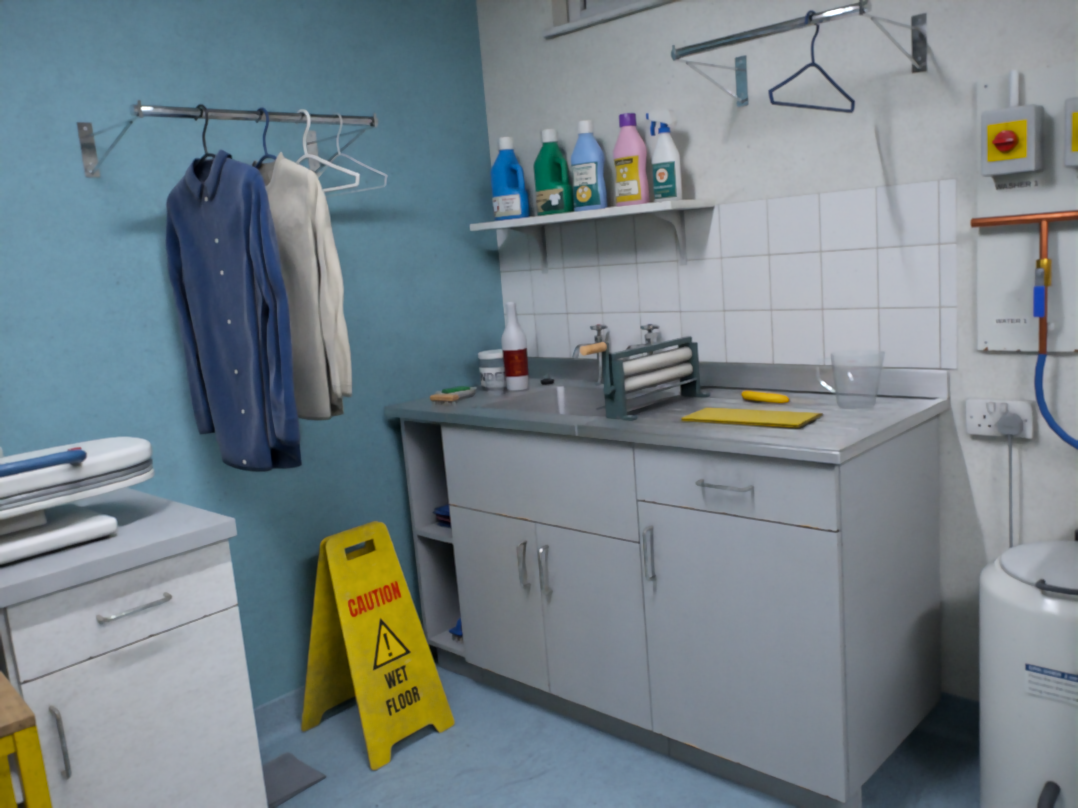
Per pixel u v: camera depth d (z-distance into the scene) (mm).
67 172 2190
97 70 2226
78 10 2187
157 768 1793
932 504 2263
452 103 3042
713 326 2675
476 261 3159
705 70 2546
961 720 2376
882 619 2080
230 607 1893
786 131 2415
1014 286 2088
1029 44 1995
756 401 2437
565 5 2916
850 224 2338
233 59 2477
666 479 2169
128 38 2275
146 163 2324
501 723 2653
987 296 2132
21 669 1604
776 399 2361
